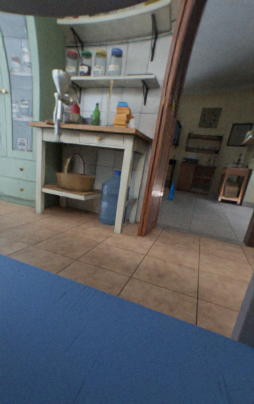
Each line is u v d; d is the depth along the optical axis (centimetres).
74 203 247.1
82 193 188.2
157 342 43.3
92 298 54.3
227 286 116.4
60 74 155.2
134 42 186.9
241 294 110.3
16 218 185.7
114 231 179.0
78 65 209.0
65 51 209.4
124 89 197.4
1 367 35.0
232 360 41.9
